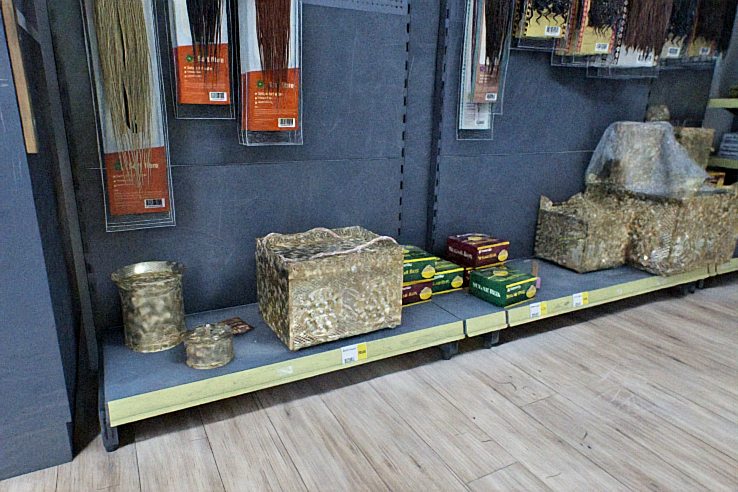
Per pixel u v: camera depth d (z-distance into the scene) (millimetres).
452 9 1444
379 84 1396
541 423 1123
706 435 1097
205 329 1101
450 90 1514
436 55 1493
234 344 1156
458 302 1434
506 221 1773
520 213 1796
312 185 1380
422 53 1468
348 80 1349
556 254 1774
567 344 1499
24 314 863
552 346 1484
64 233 1288
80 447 1011
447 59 1480
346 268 1127
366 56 1355
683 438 1085
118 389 968
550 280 1634
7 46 761
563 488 934
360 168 1437
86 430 1062
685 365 1395
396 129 1460
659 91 2343
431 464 987
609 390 1261
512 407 1180
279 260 1104
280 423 1100
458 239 1572
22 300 856
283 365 1077
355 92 1368
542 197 1806
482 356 1416
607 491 930
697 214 1662
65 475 936
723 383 1308
